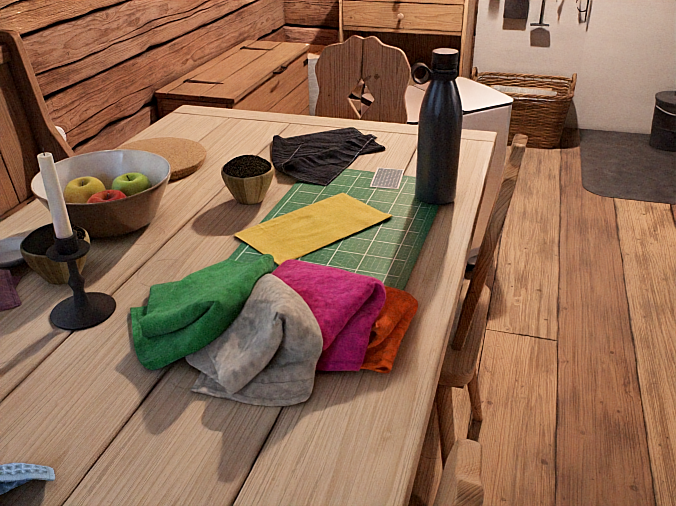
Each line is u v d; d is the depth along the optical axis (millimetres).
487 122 2222
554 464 1682
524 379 1959
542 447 1731
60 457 738
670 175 3196
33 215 1251
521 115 3444
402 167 1425
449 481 605
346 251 1114
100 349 902
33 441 759
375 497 686
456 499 535
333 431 766
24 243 1017
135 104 2626
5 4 1924
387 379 842
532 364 2017
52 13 2114
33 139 2013
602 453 1712
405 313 921
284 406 804
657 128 3449
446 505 575
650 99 3589
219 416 790
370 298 908
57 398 820
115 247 1142
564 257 2556
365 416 787
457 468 588
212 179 1384
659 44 3446
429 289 1018
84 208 1079
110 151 1276
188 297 943
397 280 1035
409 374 850
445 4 3310
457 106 1174
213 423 780
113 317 965
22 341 919
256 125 1665
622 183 3125
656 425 1794
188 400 814
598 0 3427
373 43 1946
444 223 1203
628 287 2372
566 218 2833
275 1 3844
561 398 1888
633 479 1639
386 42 3889
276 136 1553
